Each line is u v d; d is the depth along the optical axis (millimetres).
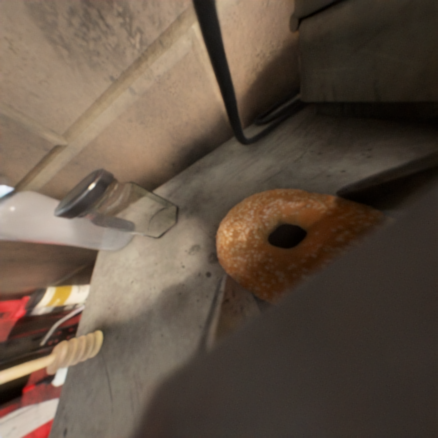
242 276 65
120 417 78
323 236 59
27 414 772
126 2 101
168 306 101
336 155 100
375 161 85
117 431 75
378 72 74
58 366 91
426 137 79
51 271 371
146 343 94
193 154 217
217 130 198
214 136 204
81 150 167
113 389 88
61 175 183
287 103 172
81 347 103
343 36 73
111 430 77
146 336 97
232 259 69
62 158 169
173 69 136
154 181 236
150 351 90
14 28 96
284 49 148
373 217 54
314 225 67
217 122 189
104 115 149
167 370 79
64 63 114
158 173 226
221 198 136
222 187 145
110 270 164
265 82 167
